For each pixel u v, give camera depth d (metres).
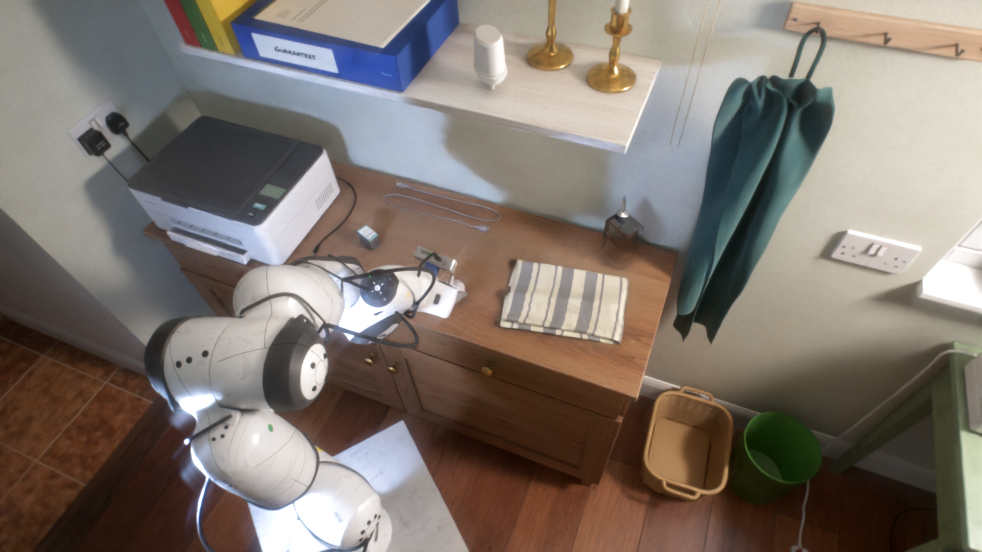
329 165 1.521
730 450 1.776
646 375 1.986
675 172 1.273
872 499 1.832
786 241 1.303
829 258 1.294
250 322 0.683
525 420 1.599
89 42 1.424
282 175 1.430
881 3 0.880
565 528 1.811
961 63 0.901
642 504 1.847
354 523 0.855
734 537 1.779
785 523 1.798
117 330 1.852
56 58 1.364
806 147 1.049
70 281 1.610
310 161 1.458
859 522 1.792
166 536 1.837
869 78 0.969
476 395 1.595
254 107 1.670
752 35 0.988
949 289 1.223
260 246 1.395
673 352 1.816
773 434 1.829
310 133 1.663
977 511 1.108
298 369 0.649
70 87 1.413
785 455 1.841
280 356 0.645
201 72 1.639
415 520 1.211
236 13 1.114
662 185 1.316
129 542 1.830
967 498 1.123
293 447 0.749
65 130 1.431
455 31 1.165
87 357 2.251
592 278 1.384
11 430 2.076
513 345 1.296
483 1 1.132
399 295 0.998
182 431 2.051
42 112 1.369
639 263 1.425
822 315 1.440
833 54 0.962
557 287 1.377
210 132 1.538
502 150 1.423
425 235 1.505
